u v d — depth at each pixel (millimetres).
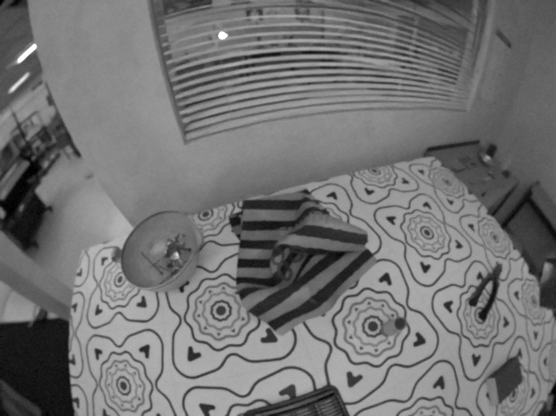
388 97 558
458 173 678
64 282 1171
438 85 568
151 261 392
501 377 165
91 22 154
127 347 283
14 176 972
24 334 699
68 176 2392
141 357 275
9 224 955
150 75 303
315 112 521
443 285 347
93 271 388
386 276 377
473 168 708
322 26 344
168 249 401
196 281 386
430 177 570
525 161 793
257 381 267
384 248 419
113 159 391
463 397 186
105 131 336
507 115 805
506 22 270
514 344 211
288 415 224
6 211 870
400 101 606
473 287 330
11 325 674
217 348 302
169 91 365
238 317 341
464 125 738
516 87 612
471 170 697
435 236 428
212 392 250
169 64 335
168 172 486
